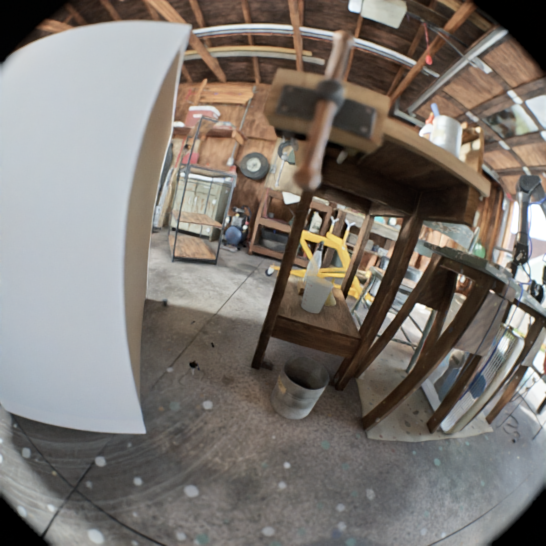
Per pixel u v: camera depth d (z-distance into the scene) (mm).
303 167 230
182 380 655
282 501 336
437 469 389
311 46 1414
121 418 363
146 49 130
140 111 182
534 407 509
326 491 372
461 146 349
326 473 432
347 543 198
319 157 229
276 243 2456
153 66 153
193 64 1933
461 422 493
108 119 166
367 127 242
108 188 209
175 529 194
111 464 284
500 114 849
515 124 610
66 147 151
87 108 140
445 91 903
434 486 320
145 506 223
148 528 168
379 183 569
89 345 273
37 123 101
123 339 301
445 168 302
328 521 276
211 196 2402
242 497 331
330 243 1789
